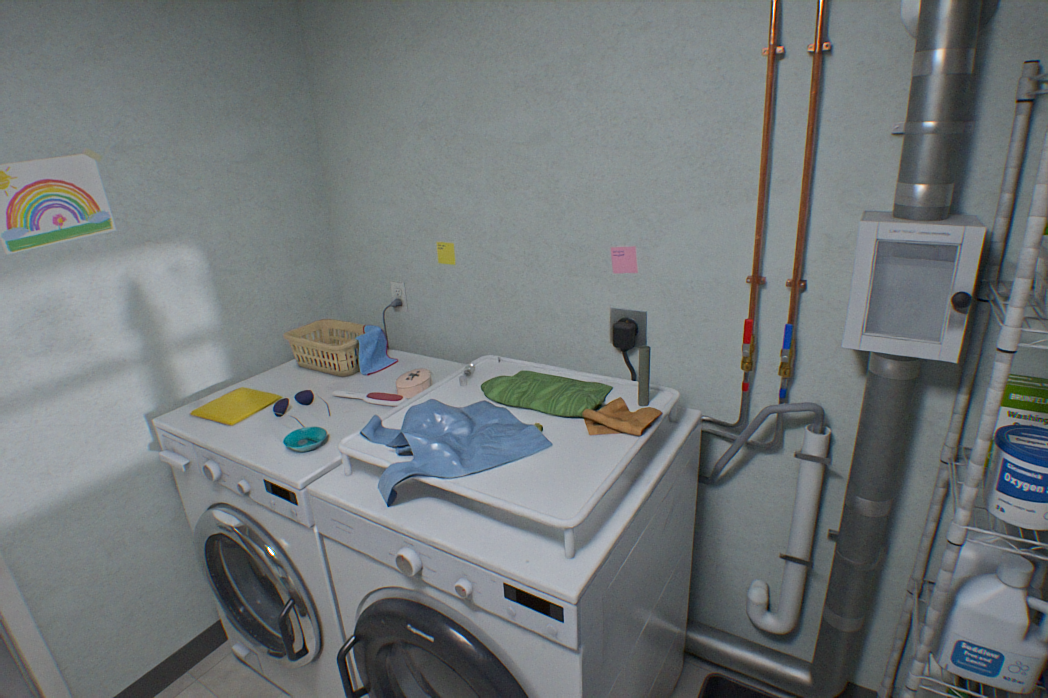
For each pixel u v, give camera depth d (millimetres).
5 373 1441
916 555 1478
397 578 1262
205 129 1795
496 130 1740
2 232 1393
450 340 2124
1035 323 1187
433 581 1170
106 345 1643
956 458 1355
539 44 1580
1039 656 1101
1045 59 1043
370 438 1323
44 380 1520
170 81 1682
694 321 1604
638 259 1633
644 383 1398
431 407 1375
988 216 1174
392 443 1299
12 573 1506
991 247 1166
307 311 2236
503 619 1108
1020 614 1099
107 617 1740
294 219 2126
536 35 1576
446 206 1934
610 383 1560
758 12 1280
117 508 1729
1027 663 1113
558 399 1406
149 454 1793
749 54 1318
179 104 1715
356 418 1618
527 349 1948
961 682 1455
